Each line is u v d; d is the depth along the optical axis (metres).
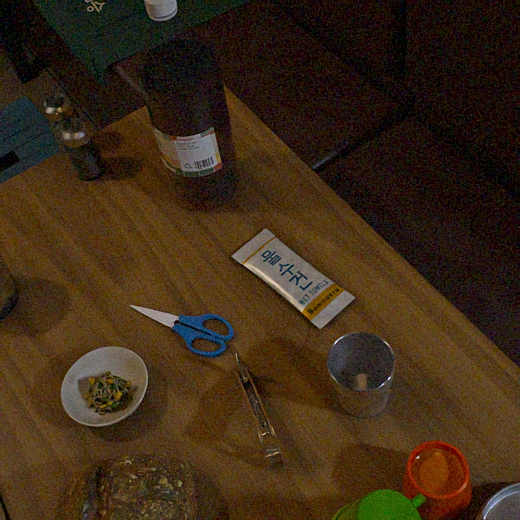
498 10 1.226
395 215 1.477
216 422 0.987
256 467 0.949
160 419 0.998
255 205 1.171
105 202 1.208
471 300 1.359
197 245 1.142
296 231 1.135
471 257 1.407
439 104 1.471
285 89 1.694
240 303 1.079
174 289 1.105
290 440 0.963
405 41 1.530
